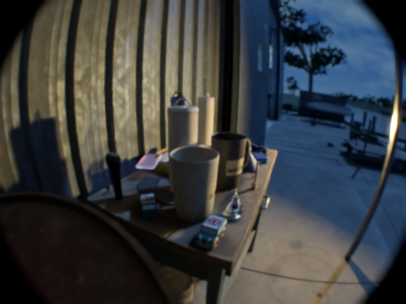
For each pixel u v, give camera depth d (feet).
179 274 2.596
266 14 9.427
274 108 25.954
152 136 3.541
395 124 2.612
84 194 2.263
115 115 2.536
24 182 1.429
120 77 2.568
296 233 5.333
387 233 4.246
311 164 10.864
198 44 4.241
